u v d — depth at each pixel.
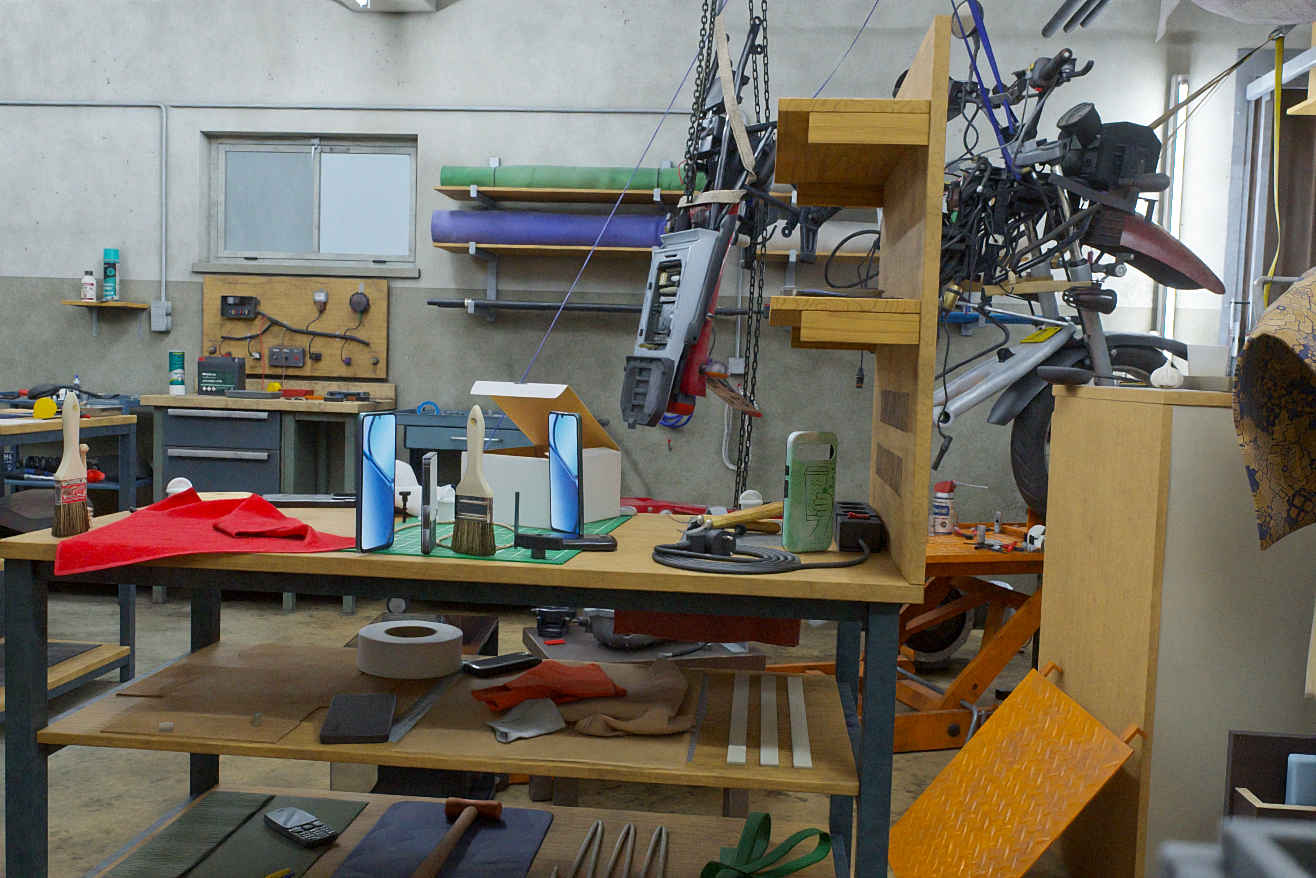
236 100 5.144
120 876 1.564
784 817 2.786
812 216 3.270
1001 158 3.516
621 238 4.787
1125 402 2.261
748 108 4.943
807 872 1.658
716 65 3.458
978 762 2.520
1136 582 2.181
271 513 1.621
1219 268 4.808
